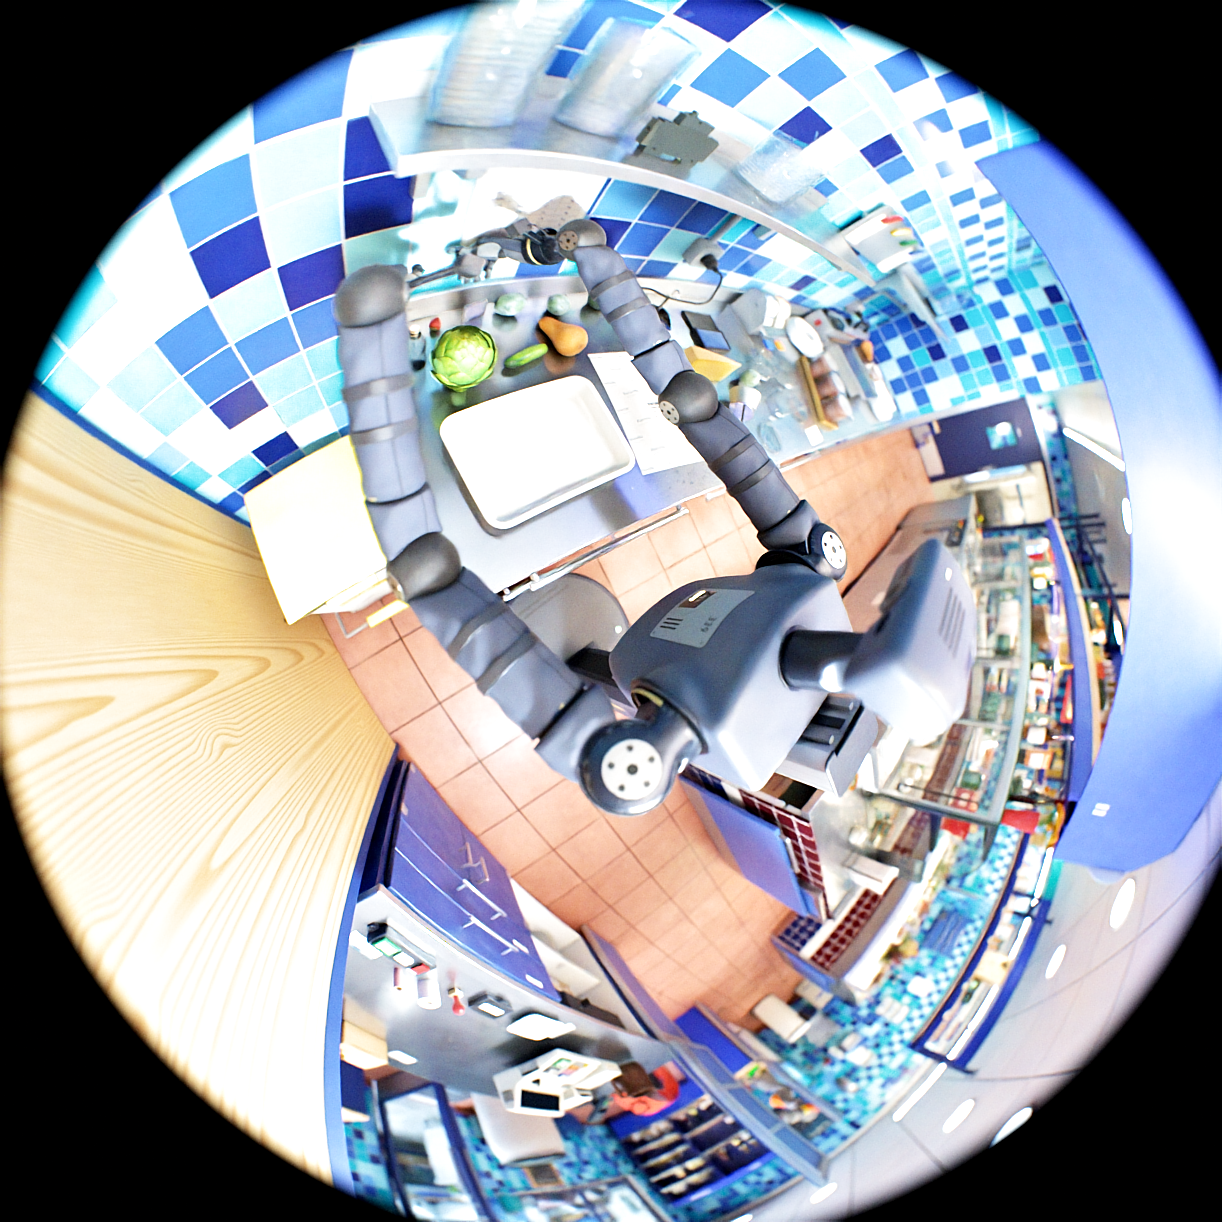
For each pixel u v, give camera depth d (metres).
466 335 0.386
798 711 0.402
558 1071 0.462
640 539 1.710
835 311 1.063
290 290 0.214
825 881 1.150
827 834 1.105
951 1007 0.767
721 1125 1.189
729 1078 0.608
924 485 4.058
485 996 0.497
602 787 0.332
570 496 0.568
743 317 0.829
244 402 0.333
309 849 0.372
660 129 0.119
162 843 0.103
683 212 0.410
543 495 0.584
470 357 0.401
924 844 2.267
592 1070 0.526
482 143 0.085
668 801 1.790
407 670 1.231
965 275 0.609
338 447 0.616
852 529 2.705
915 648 0.192
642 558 1.715
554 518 0.596
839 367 1.106
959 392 1.141
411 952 0.426
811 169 0.257
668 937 1.817
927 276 0.688
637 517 0.672
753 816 1.248
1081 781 0.525
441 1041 0.417
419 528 0.343
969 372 1.024
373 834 0.654
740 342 0.841
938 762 2.970
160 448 0.217
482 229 0.319
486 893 0.881
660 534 1.763
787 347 0.962
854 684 0.232
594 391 0.585
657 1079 1.258
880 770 1.139
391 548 0.330
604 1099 0.527
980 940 1.212
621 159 0.141
